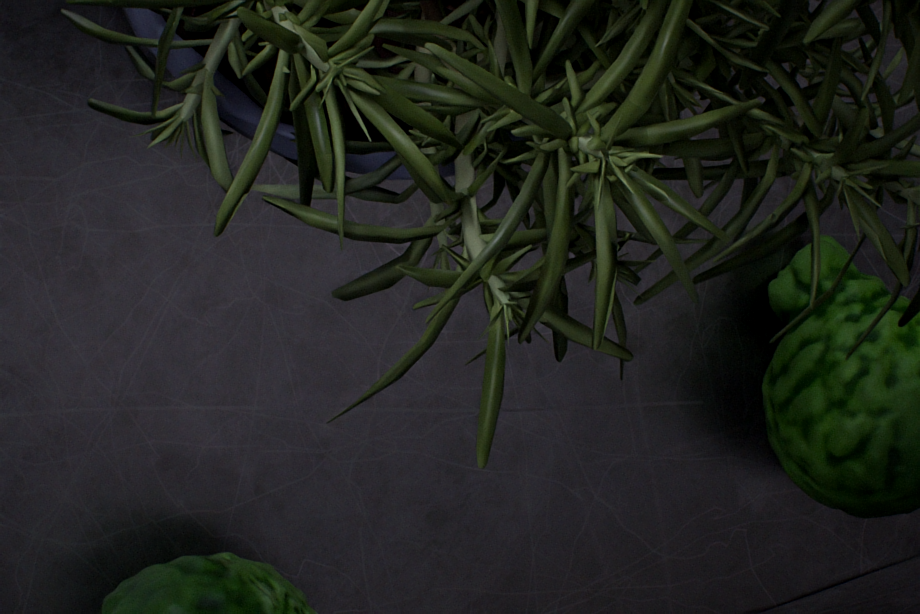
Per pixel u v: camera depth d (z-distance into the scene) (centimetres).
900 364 56.1
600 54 35.3
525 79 34.5
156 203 54.1
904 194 40.9
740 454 60.5
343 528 56.9
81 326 53.9
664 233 32.2
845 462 56.5
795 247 60.3
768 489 61.0
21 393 53.6
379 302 56.4
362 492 57.0
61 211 53.4
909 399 55.9
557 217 33.4
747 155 40.0
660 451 59.7
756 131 40.4
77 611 54.8
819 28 32.2
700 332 59.6
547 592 59.1
